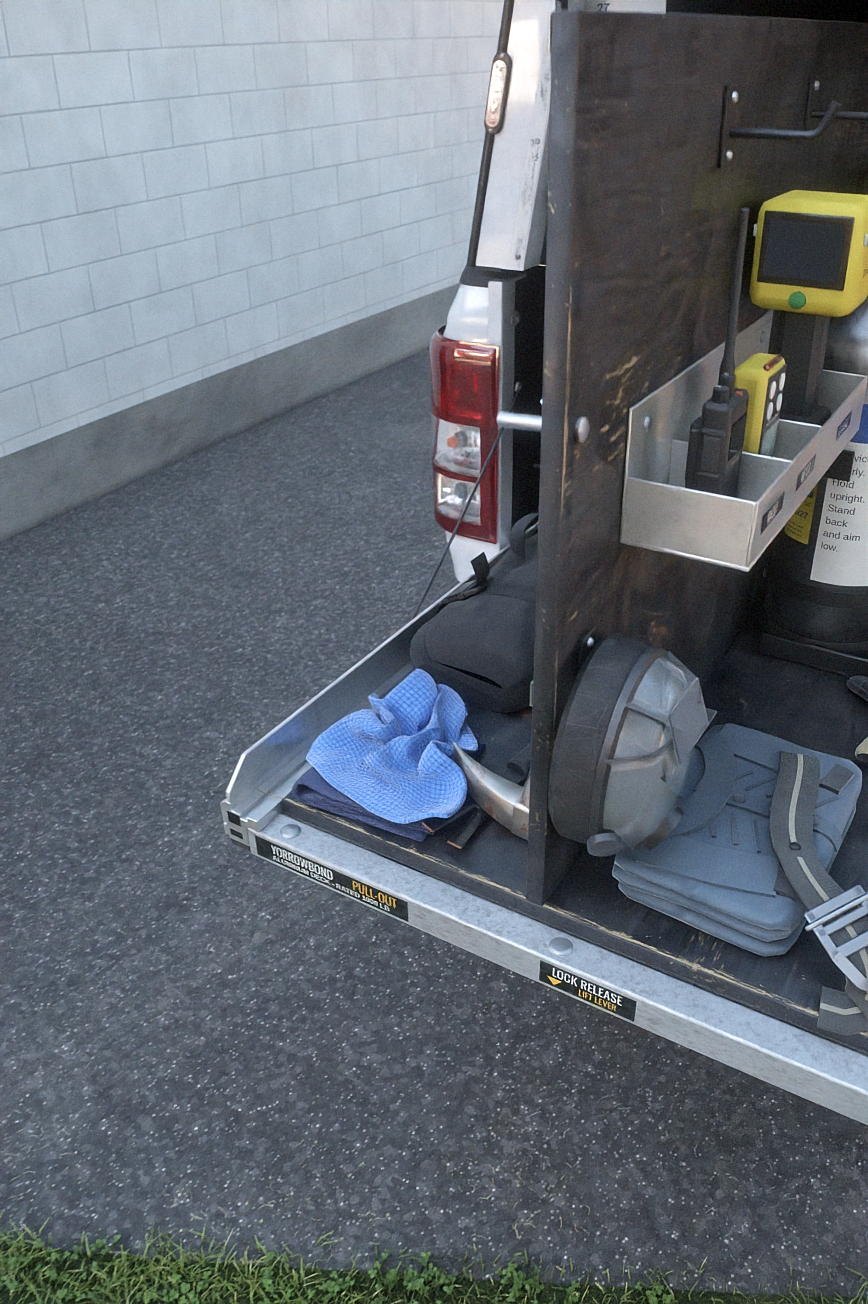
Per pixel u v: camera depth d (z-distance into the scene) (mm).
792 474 975
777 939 990
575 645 952
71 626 3744
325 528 4415
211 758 3043
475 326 1944
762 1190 1862
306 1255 1784
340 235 5775
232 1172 1923
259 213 5188
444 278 6795
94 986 2317
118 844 2727
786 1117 1989
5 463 4312
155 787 2931
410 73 5910
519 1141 1966
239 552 4235
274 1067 2124
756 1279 1723
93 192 4314
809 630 1440
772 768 1159
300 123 5258
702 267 982
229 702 3294
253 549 4256
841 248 1013
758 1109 2007
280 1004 2265
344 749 1266
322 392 6019
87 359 4530
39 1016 2245
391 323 6422
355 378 6256
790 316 1097
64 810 2852
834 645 1436
